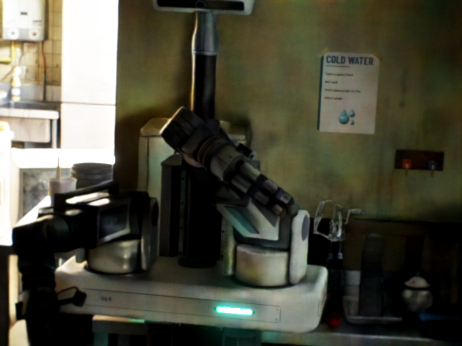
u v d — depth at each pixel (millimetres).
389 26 3359
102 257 2424
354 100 3402
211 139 1827
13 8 7703
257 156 3456
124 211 2362
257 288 2365
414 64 3376
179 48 3408
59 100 7909
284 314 2339
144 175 3148
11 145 8025
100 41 7176
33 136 7422
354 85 3394
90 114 7269
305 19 3370
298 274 2376
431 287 3236
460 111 3394
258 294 2345
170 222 2603
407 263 3491
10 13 7711
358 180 3452
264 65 3403
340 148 3437
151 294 2380
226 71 3413
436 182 3439
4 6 7705
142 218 2414
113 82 7221
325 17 3365
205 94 2451
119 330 3061
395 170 3439
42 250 1920
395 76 3386
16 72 7592
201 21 2419
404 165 3401
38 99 7917
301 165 3454
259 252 2374
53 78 7917
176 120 1868
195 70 2451
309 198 3472
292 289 2373
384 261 3494
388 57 3376
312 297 2351
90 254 2450
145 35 3407
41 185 5047
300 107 3420
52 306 1883
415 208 3458
